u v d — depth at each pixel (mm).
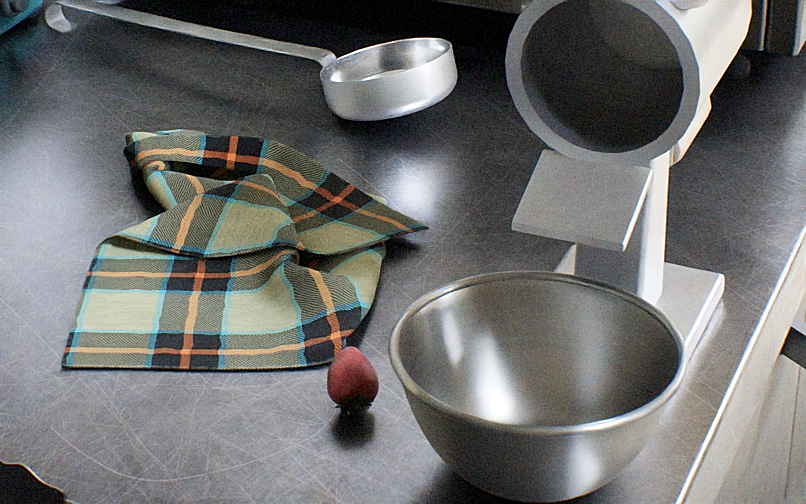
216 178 1051
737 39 838
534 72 827
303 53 1141
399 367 773
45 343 907
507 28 1241
